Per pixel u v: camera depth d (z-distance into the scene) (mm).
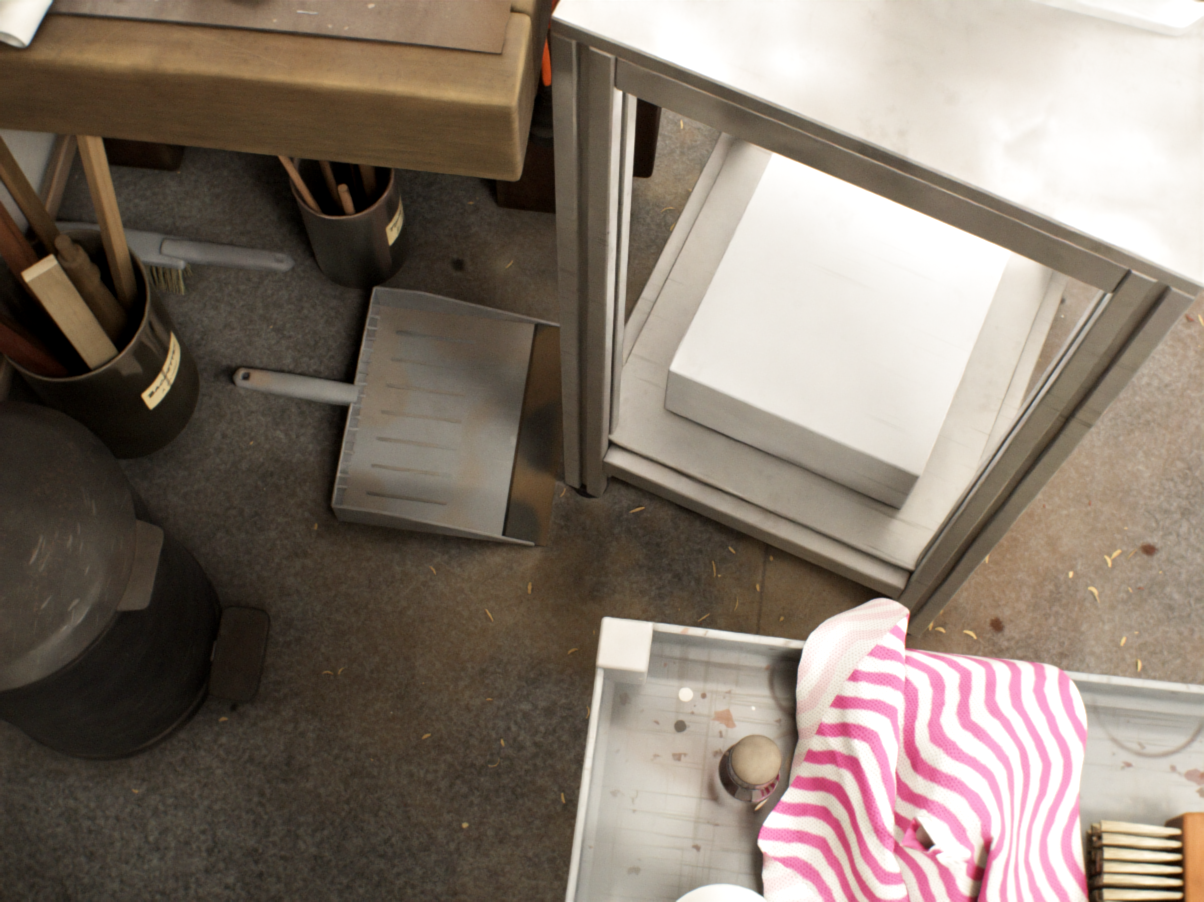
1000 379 1610
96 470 1328
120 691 1427
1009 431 1198
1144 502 1728
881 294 1527
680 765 842
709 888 717
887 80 908
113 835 1587
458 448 1730
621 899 818
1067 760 807
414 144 923
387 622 1669
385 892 1576
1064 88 909
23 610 1276
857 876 786
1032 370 1626
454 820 1602
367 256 1724
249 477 1718
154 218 1820
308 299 1789
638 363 1608
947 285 1532
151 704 1512
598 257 1177
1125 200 886
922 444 1478
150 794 1603
